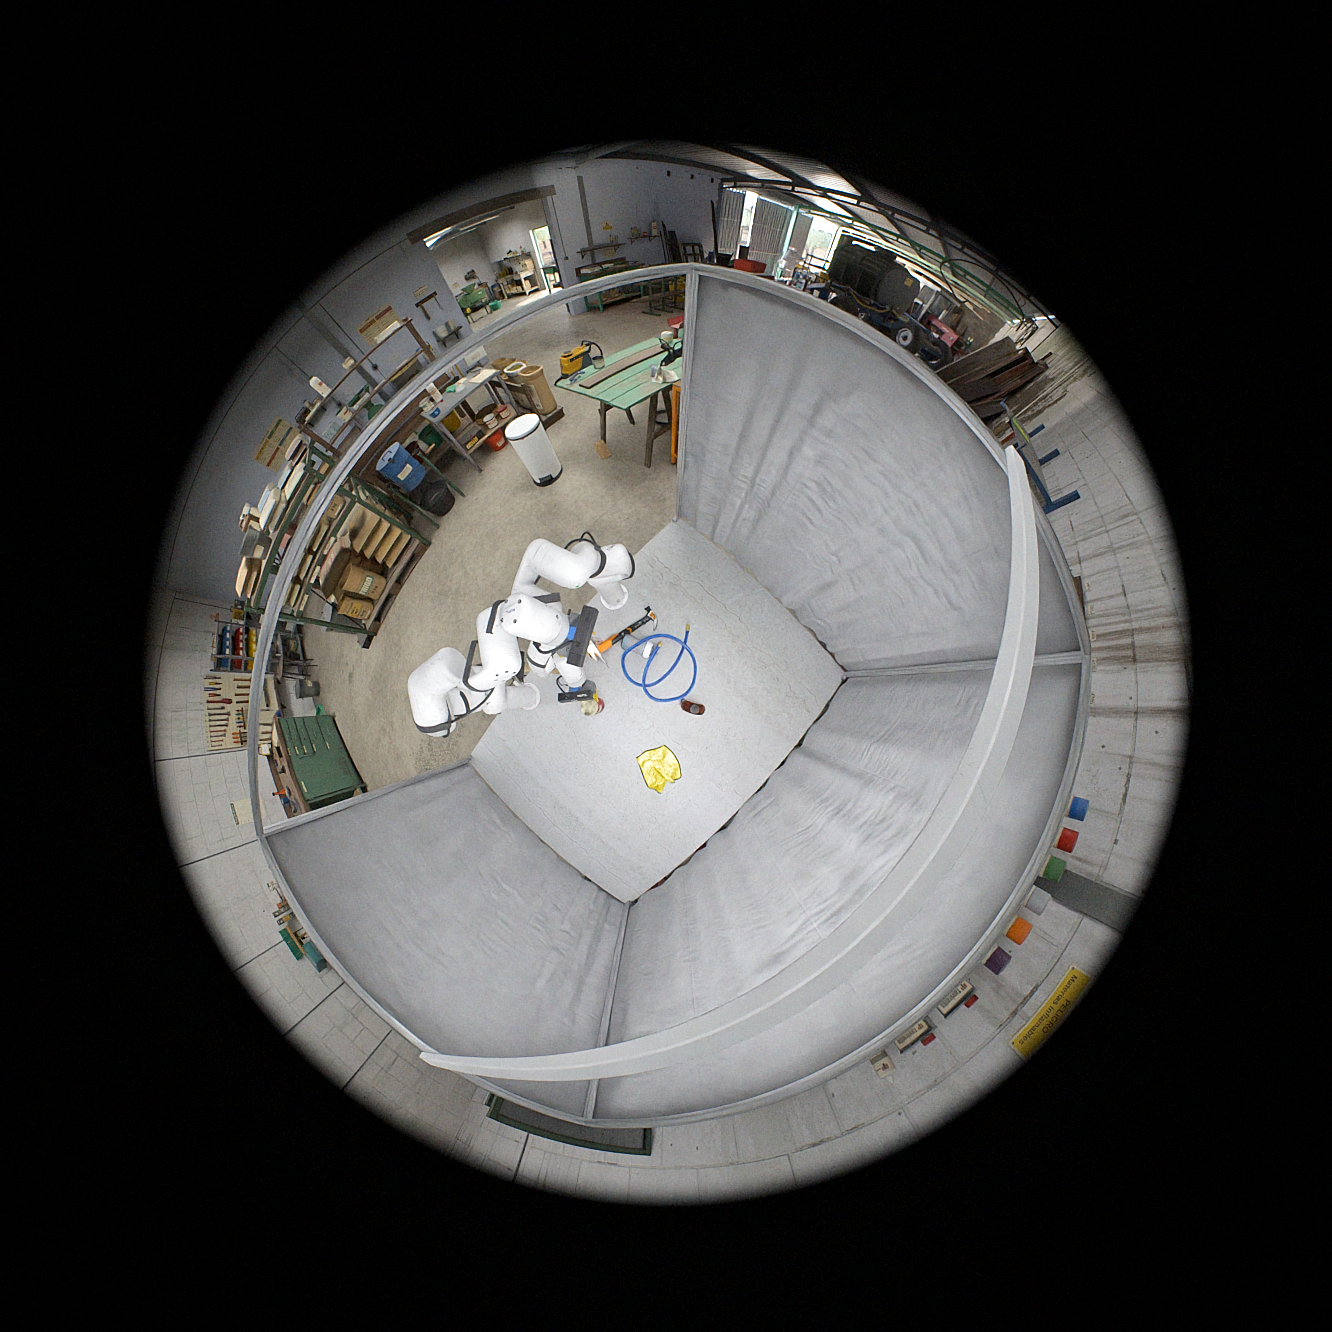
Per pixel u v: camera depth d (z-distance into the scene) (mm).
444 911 426
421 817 623
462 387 1096
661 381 1102
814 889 456
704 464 710
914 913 67
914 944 180
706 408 508
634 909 982
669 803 1051
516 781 1053
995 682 85
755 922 501
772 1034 192
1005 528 188
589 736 1065
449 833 669
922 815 361
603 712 1070
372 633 1741
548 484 1865
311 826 235
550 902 759
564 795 1051
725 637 1087
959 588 364
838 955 67
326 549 870
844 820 555
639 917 867
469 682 371
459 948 359
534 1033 255
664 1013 368
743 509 787
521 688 966
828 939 79
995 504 183
